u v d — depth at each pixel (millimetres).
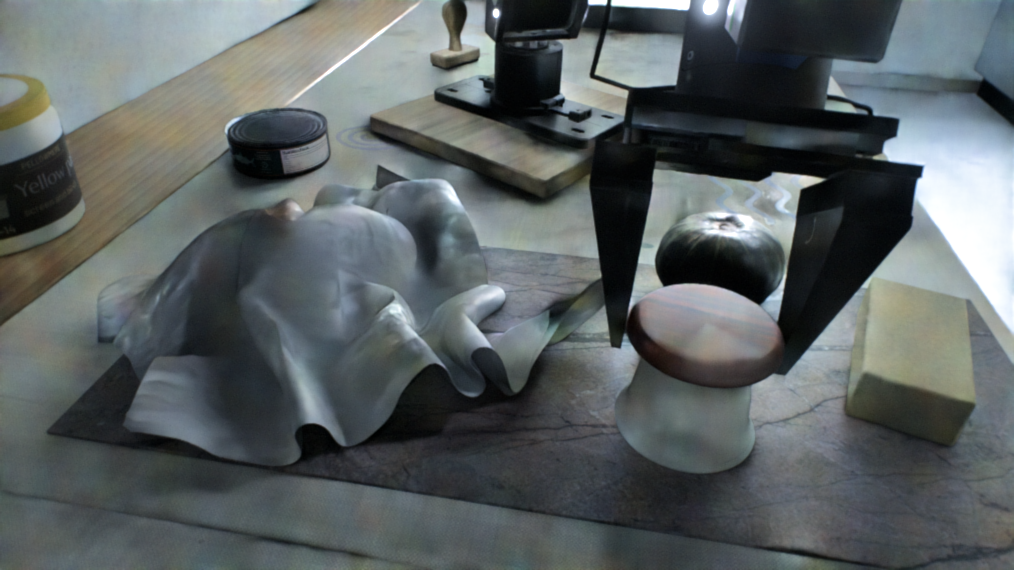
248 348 370
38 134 455
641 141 298
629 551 288
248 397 346
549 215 531
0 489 310
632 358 387
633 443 329
